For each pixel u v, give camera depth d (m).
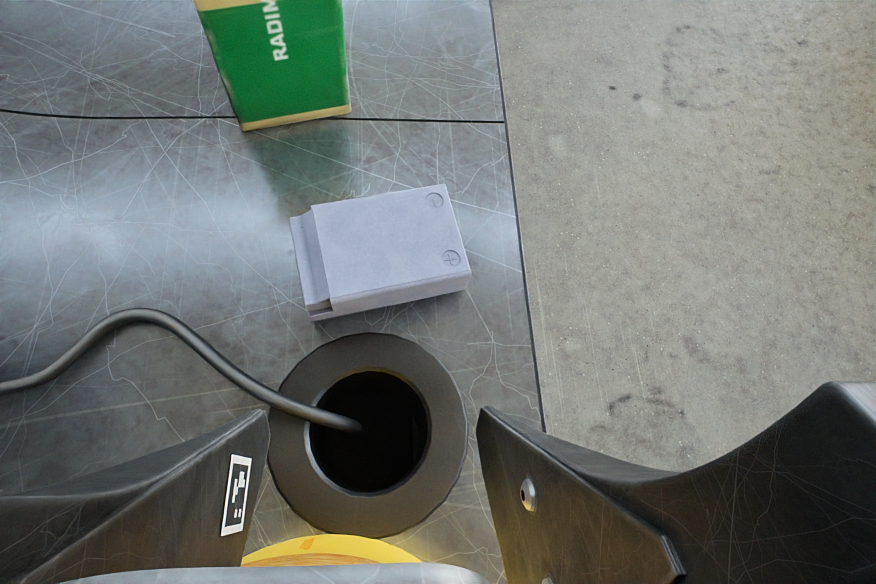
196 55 0.235
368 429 0.663
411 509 0.178
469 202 0.225
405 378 0.193
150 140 0.218
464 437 0.188
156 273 0.198
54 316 0.188
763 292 1.386
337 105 0.225
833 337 1.364
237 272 0.202
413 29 0.255
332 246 0.182
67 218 0.202
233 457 0.107
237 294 0.199
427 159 0.230
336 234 0.184
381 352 0.195
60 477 0.170
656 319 1.321
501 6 1.638
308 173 0.221
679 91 1.601
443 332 0.203
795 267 1.426
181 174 0.214
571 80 1.563
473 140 0.236
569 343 1.272
